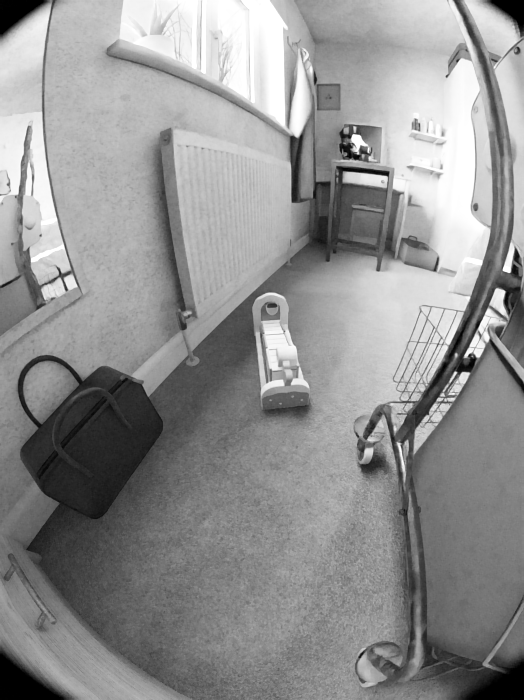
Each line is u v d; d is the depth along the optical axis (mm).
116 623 153
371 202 1932
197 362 733
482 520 107
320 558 296
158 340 636
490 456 125
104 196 347
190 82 376
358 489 401
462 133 844
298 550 312
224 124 590
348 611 206
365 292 1178
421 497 219
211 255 679
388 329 882
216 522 356
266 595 244
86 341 406
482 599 57
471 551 101
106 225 379
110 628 140
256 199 839
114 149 313
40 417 307
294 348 541
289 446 498
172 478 426
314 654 145
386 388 626
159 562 277
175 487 410
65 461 259
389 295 1158
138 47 169
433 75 812
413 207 1773
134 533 314
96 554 257
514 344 134
